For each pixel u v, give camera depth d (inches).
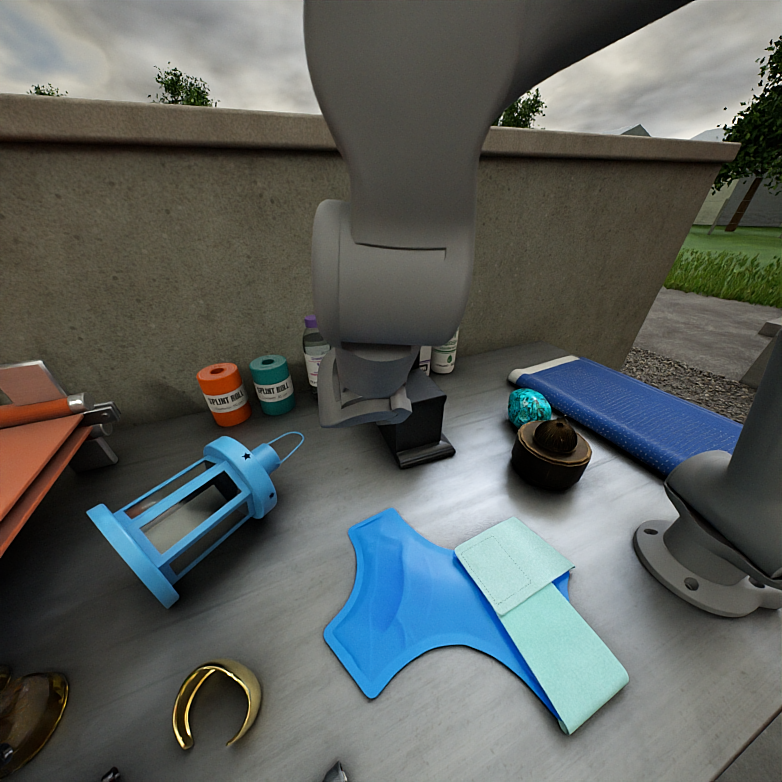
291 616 12.12
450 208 4.26
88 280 19.03
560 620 11.33
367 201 4.13
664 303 202.45
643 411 21.99
